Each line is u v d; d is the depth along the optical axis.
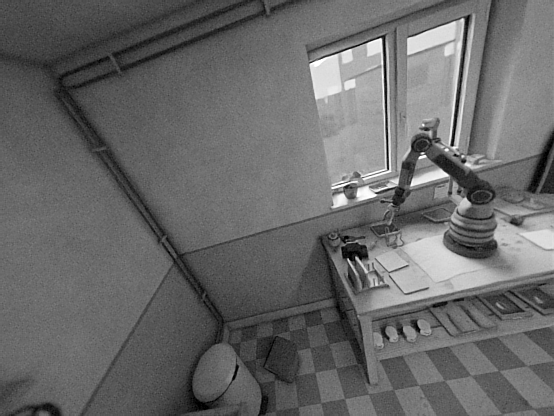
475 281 0.855
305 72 0.986
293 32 0.913
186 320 1.367
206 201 1.289
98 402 0.754
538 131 1.165
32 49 0.799
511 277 0.826
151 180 1.210
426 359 1.297
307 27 0.907
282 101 1.041
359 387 1.276
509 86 1.053
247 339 1.779
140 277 1.102
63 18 0.700
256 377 1.498
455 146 1.362
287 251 1.508
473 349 1.272
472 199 0.868
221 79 0.986
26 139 0.772
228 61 0.953
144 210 1.279
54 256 0.752
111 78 0.966
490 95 1.150
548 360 1.136
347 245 1.180
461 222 0.936
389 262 1.061
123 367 0.878
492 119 1.176
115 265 0.979
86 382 0.736
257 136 1.116
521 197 1.162
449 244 1.012
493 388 1.106
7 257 0.633
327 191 1.290
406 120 1.206
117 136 1.088
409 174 0.967
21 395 0.452
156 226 1.346
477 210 0.872
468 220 0.904
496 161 1.219
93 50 0.914
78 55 0.921
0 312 0.587
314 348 1.553
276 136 1.120
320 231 1.434
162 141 1.109
